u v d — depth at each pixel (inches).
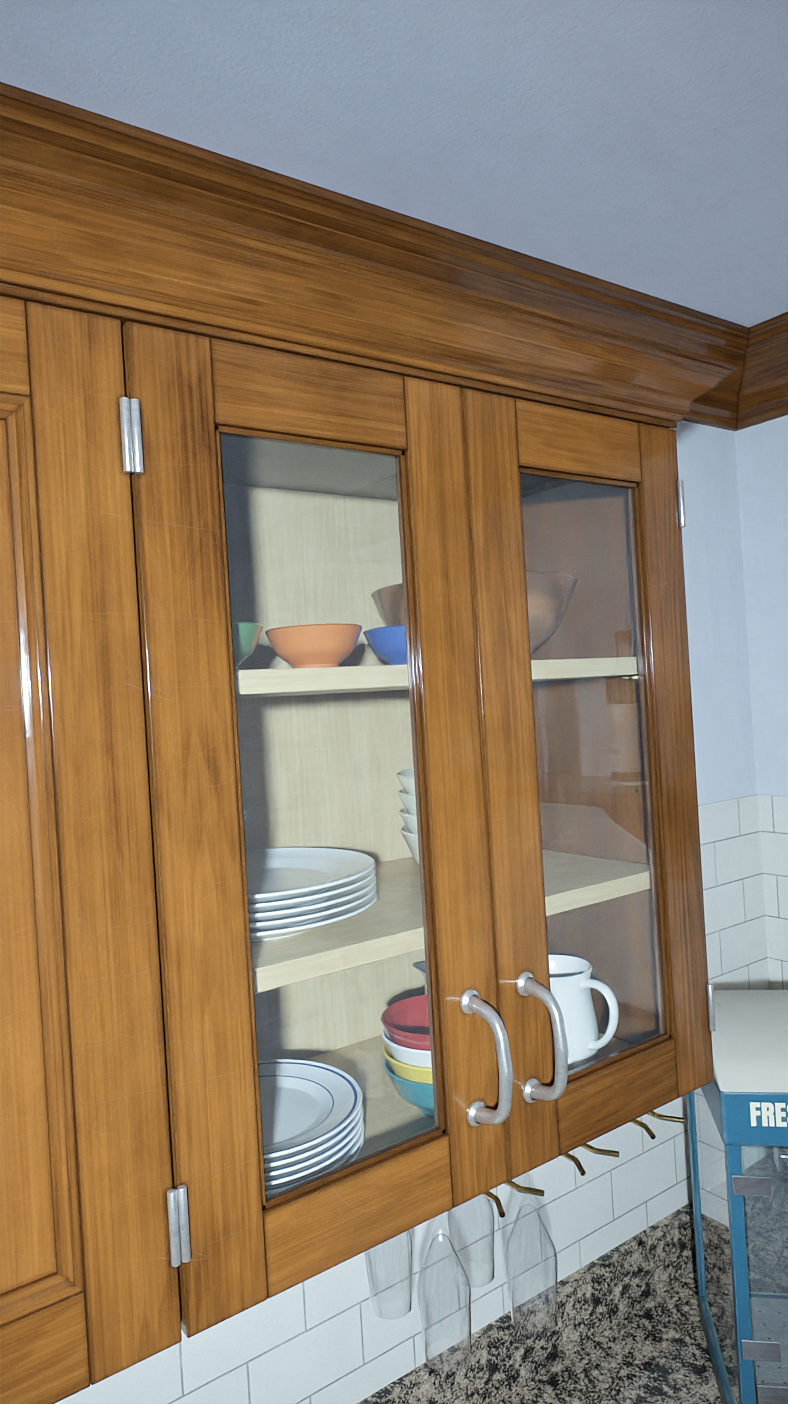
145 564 23.93
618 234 44.38
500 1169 30.43
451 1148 29.24
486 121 34.98
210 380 25.20
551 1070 31.97
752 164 39.00
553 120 35.16
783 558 60.22
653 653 36.01
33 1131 22.10
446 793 29.62
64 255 22.49
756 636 62.13
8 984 21.88
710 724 59.93
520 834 31.48
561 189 40.07
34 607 22.20
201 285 24.58
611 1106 33.72
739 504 62.69
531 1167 31.25
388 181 38.64
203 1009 24.46
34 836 22.22
